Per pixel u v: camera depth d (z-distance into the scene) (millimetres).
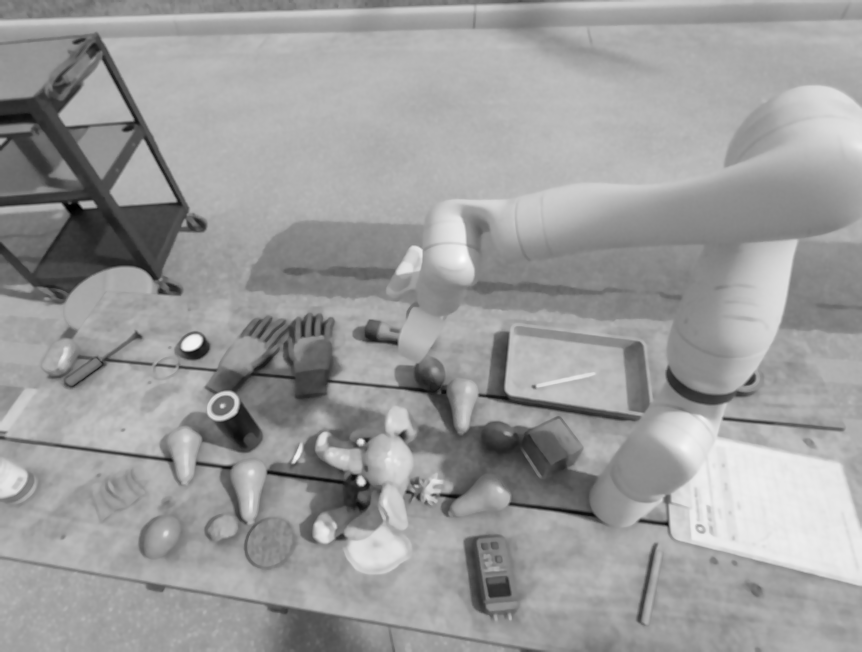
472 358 1120
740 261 455
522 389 1054
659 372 1060
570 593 807
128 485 976
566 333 1105
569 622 782
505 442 935
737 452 931
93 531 933
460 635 782
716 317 476
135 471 1006
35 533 939
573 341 1118
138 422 1080
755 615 769
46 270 2365
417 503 920
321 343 1148
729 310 468
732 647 745
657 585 805
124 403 1116
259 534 895
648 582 804
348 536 836
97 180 1907
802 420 966
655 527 862
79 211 2661
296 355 1134
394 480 784
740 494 882
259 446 1021
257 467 932
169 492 971
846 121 328
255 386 1118
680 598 791
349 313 1237
